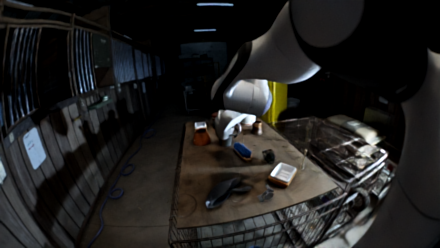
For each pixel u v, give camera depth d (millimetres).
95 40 1564
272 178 618
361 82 69
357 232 837
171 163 2186
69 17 850
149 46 5184
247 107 427
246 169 750
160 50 8667
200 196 595
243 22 6591
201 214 508
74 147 1148
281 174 651
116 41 2270
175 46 8792
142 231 1115
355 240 773
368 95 2145
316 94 3769
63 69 1887
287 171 668
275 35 194
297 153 843
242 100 416
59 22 688
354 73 65
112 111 2191
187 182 678
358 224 910
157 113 4919
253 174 709
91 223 1058
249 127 1262
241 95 412
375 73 52
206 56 8586
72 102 1152
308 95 4116
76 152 1170
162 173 1961
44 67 1652
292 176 613
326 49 70
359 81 69
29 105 1707
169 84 8986
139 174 1928
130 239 1011
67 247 538
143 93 3786
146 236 1071
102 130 1844
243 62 264
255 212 503
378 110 1392
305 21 73
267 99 420
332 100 3229
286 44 184
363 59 53
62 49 1724
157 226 1191
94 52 1590
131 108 3039
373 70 52
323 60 80
